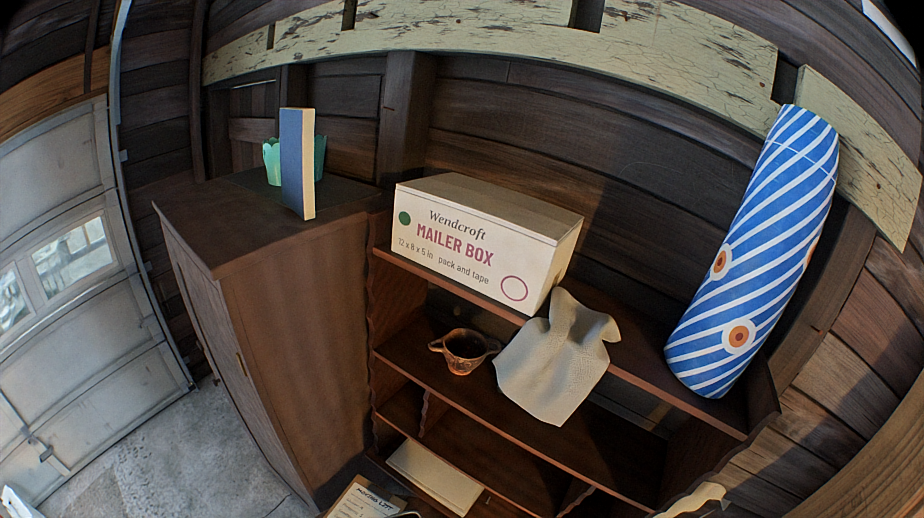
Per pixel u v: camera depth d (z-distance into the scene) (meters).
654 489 0.567
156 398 1.676
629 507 0.664
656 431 0.800
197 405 1.854
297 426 0.821
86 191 0.837
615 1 0.334
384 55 0.730
